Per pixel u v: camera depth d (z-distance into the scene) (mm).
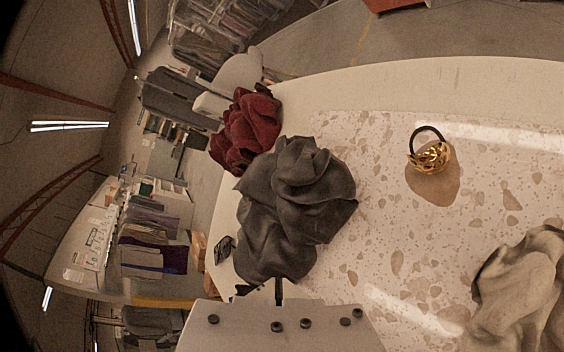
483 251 161
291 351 71
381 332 193
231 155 440
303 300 120
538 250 113
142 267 1480
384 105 277
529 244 128
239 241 279
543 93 153
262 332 78
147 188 3306
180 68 5507
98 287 952
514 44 901
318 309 104
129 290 1304
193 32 1489
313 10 2667
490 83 194
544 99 152
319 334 85
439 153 186
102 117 3342
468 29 1116
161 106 1636
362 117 292
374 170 258
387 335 188
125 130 4470
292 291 133
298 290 136
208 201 3106
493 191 170
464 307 154
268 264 241
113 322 1810
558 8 684
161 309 1885
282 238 254
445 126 216
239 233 291
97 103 2672
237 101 481
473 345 108
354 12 1969
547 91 150
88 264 942
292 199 229
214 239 521
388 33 1559
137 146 4906
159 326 1650
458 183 193
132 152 4789
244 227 273
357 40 1778
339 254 256
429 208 205
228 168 490
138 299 1291
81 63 1310
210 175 3333
